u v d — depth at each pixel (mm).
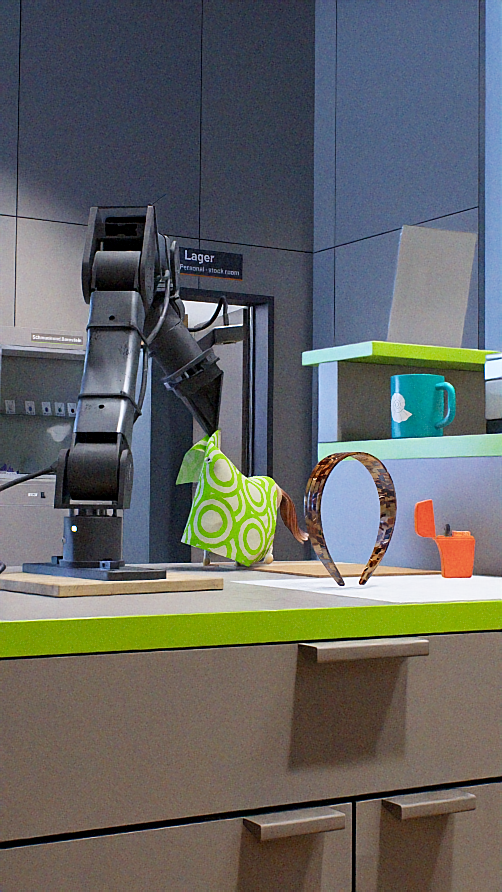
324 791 1214
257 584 1514
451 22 7414
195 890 1143
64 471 1446
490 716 1318
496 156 6491
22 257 7556
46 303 7622
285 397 8438
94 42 7832
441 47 7486
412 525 1899
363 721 1239
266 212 8410
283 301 8454
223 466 1788
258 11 8429
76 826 1088
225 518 1777
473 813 1303
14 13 7579
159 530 9583
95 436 1496
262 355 8424
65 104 7724
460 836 1294
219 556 8913
